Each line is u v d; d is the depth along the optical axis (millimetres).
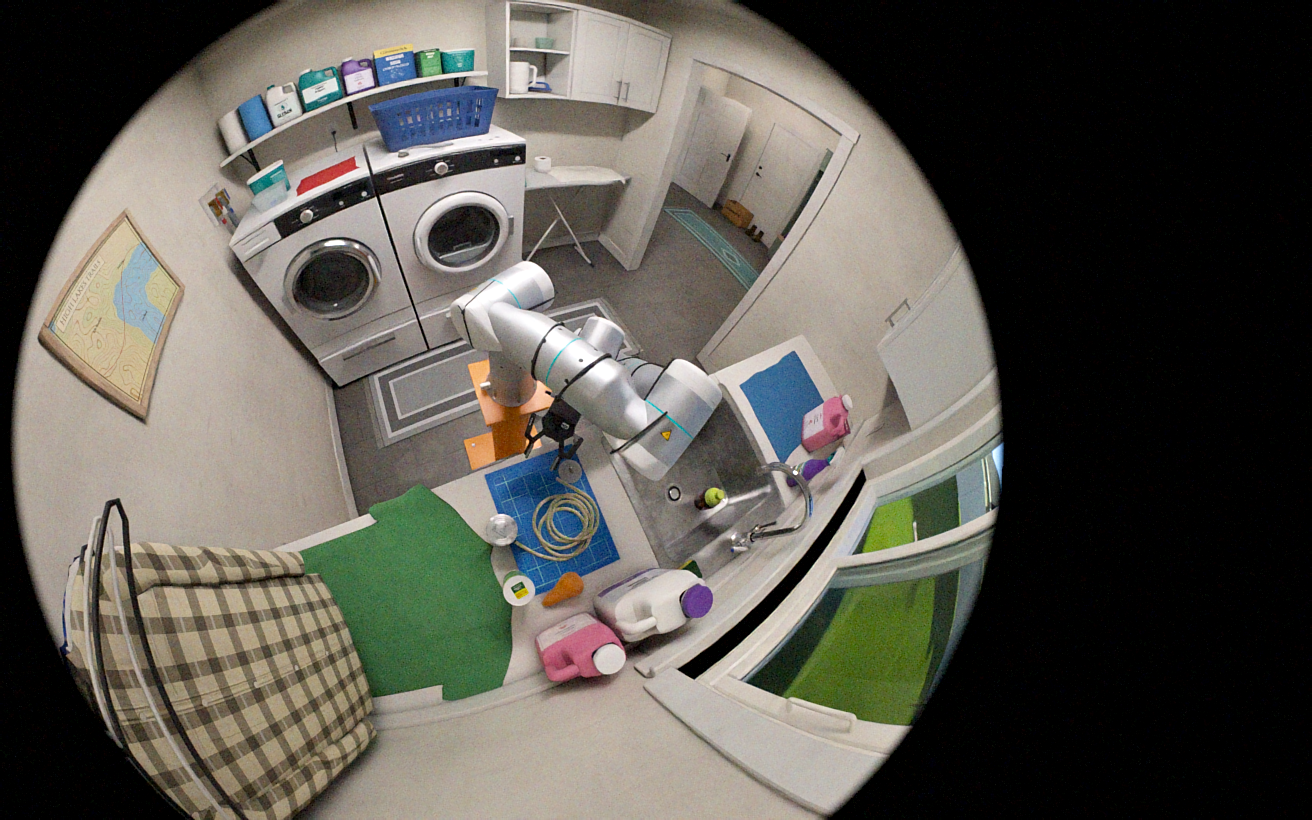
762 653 360
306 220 878
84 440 170
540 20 484
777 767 81
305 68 420
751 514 809
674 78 719
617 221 2200
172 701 91
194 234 569
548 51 654
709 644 448
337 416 1930
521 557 788
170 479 461
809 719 132
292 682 327
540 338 484
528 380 857
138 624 77
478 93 716
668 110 988
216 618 255
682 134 1105
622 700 421
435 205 1110
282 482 1055
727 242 2801
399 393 1976
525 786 257
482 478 864
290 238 925
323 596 576
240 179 845
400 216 1110
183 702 106
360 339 1712
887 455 442
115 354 271
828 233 652
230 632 266
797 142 1213
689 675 428
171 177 293
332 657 480
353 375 1931
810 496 473
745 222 2941
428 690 654
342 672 481
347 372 1876
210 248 701
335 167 915
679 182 3318
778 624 406
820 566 453
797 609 396
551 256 2466
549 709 493
